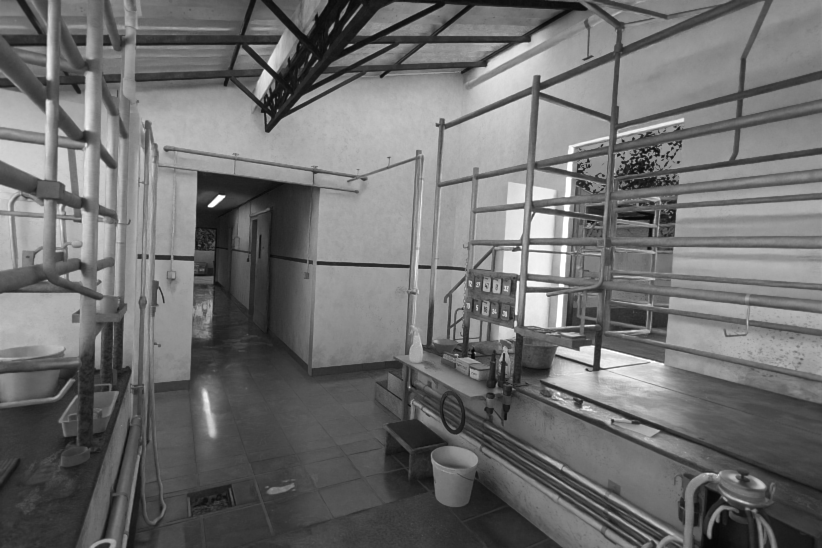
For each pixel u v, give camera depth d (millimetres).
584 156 2297
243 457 2988
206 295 11975
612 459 1996
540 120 4554
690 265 3192
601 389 2565
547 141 4459
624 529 1934
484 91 5402
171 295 4179
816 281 2565
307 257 5174
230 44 3194
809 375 2030
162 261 4121
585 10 4069
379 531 2279
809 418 2251
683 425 2050
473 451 2901
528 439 2463
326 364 5051
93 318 1524
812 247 1471
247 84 4414
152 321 2402
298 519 2341
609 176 2125
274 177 4611
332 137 4915
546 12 4292
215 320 8198
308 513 2399
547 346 2968
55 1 1009
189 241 4230
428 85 5532
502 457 2649
